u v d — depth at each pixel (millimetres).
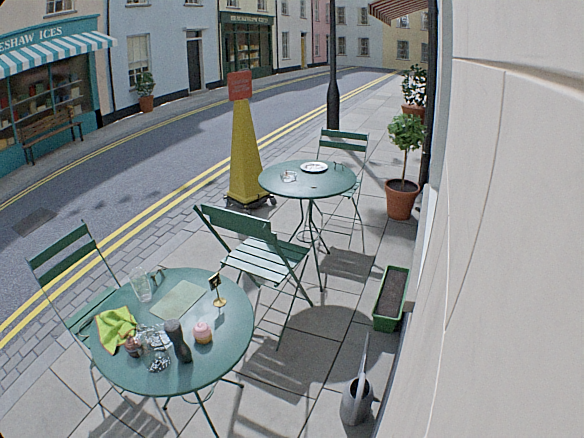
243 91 2784
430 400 284
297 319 1976
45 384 1328
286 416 1388
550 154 113
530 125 144
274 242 1434
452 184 596
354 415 1195
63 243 1277
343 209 3185
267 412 1407
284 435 1292
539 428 65
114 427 1213
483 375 150
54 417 1150
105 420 1237
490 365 144
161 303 1078
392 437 487
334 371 1625
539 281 110
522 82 155
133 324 970
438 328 397
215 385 1544
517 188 165
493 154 244
